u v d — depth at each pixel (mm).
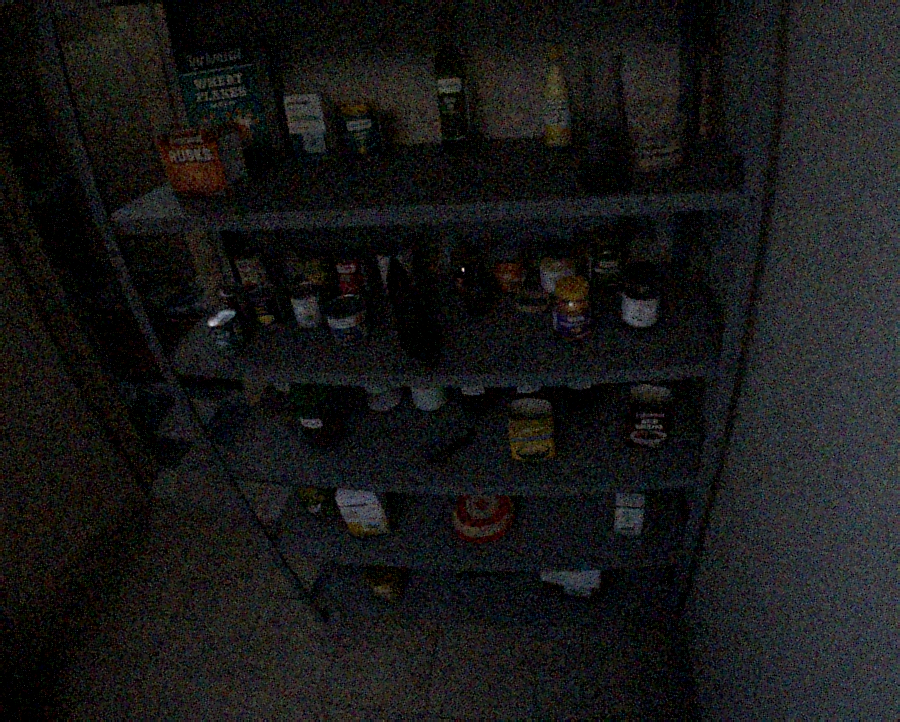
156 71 1047
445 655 1240
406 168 924
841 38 519
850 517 491
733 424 930
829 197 575
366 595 1325
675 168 827
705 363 843
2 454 1127
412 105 1084
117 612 1234
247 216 757
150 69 1045
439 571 1414
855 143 511
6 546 1047
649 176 798
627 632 1282
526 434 1005
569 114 964
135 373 2514
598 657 1216
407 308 987
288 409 1215
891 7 421
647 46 1023
